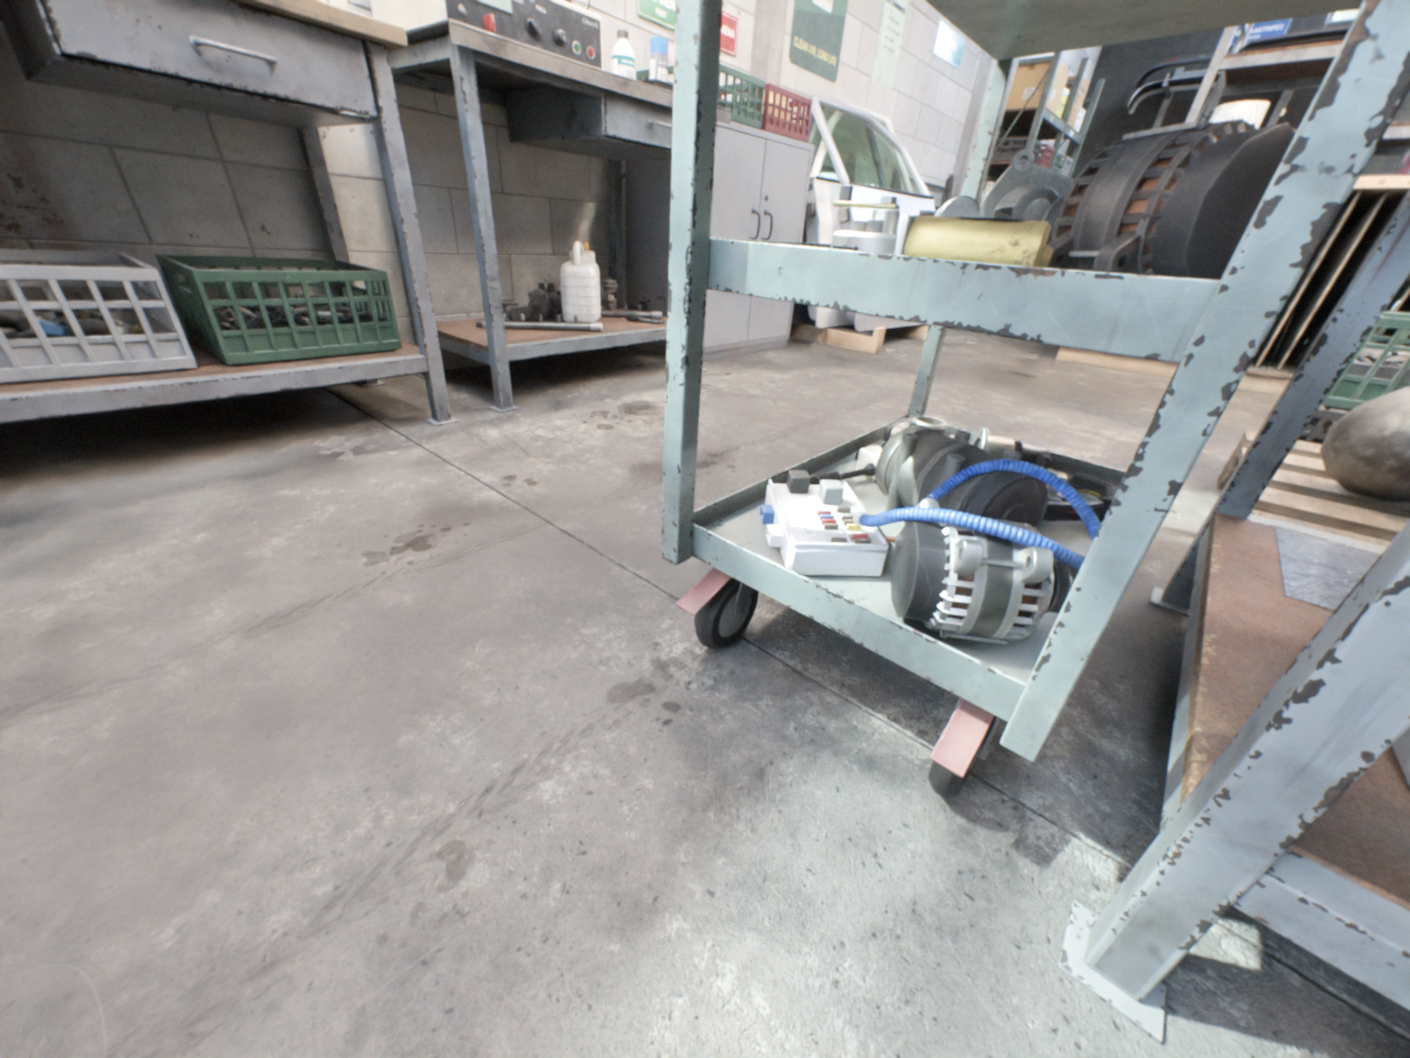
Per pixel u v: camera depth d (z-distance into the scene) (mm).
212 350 1305
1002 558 523
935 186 4472
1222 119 2600
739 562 677
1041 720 458
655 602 900
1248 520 879
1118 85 6356
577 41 1604
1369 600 300
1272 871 376
